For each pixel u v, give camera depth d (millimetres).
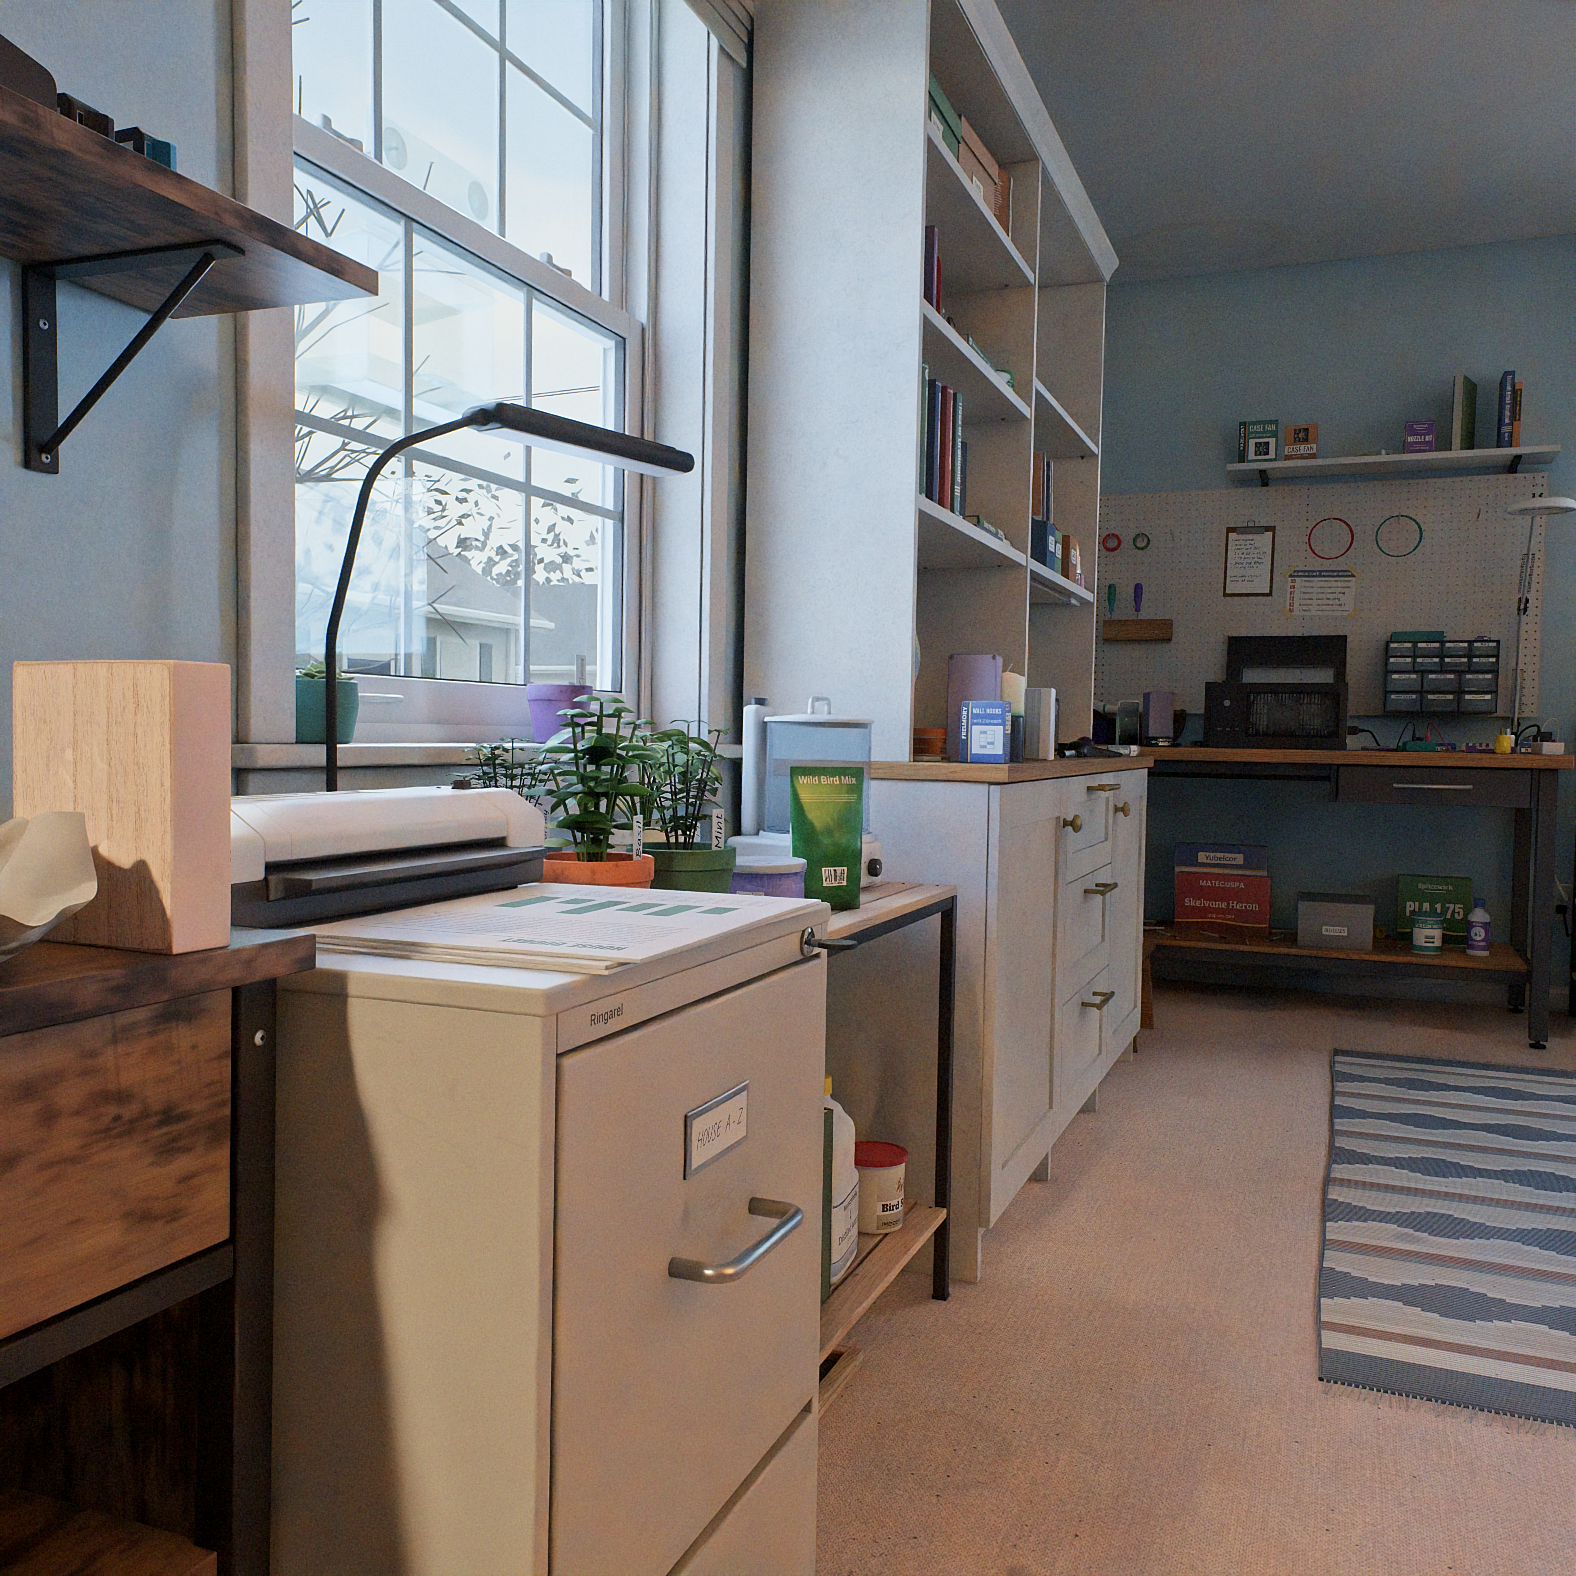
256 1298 674
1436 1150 2881
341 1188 692
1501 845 4500
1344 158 3833
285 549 1292
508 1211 655
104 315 1122
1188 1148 2869
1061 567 3376
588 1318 691
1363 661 4611
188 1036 631
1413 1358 1908
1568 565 4406
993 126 2696
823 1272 1712
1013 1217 2435
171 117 1179
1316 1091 3362
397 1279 681
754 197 2218
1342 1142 2922
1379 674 4594
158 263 1026
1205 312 4784
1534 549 4418
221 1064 650
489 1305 661
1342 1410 1765
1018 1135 2335
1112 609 4863
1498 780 3896
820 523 2194
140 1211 610
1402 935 4435
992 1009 2118
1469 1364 1895
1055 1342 1939
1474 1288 2157
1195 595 4802
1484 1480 1611
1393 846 4618
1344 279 4619
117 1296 602
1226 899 4536
